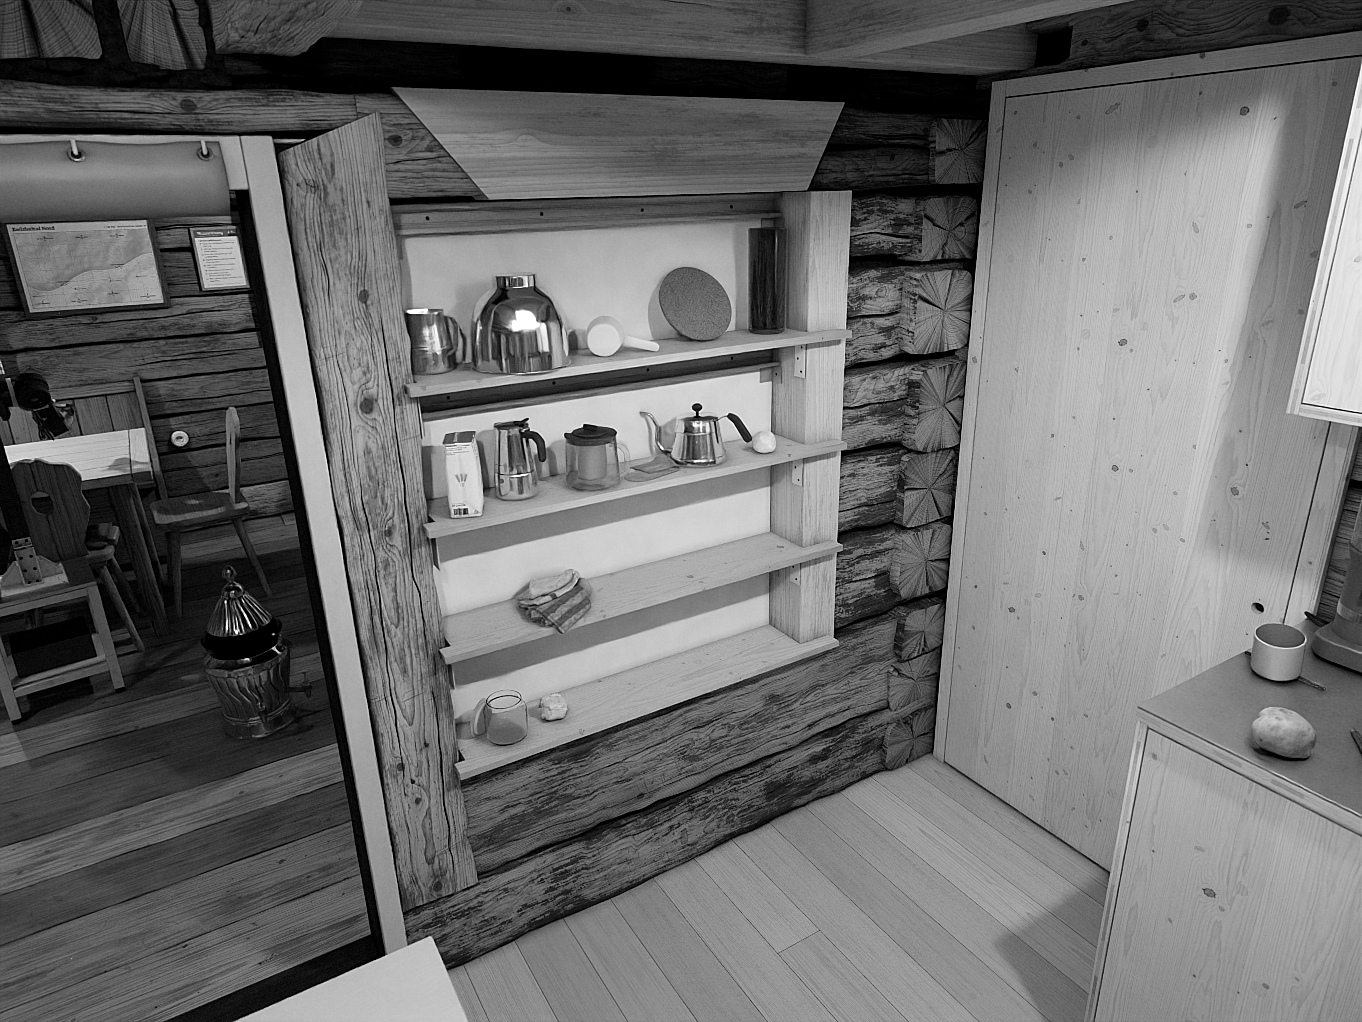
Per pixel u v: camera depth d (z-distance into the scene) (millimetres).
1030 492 2372
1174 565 2063
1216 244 1845
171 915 2346
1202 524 1987
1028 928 2235
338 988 1036
